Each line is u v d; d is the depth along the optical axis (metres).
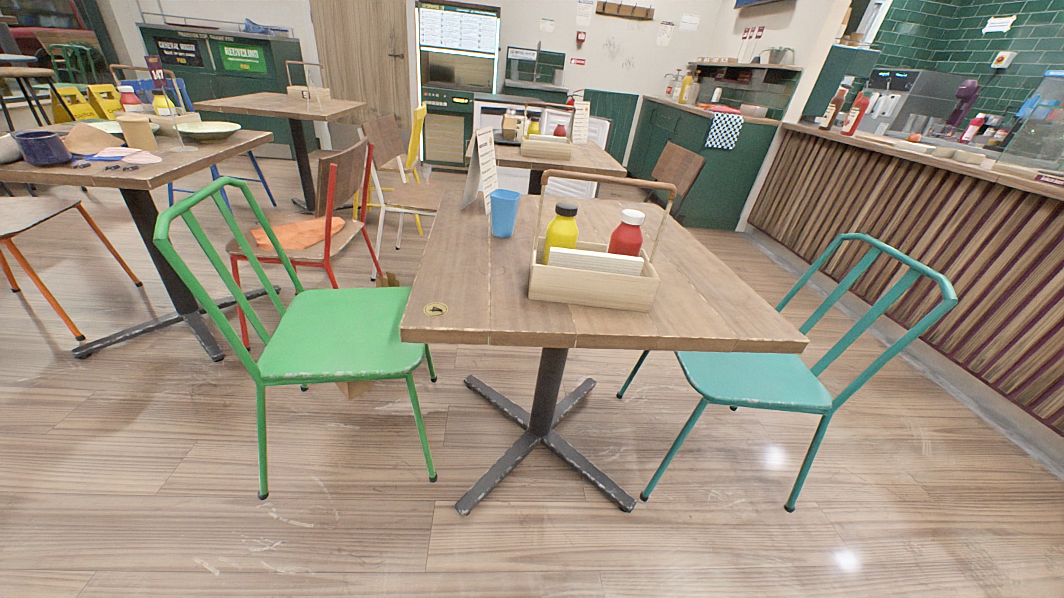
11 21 2.415
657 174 2.143
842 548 1.074
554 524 1.055
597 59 3.941
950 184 1.800
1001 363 1.579
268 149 3.710
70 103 2.916
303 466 1.123
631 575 0.966
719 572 0.991
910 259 0.875
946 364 1.802
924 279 1.889
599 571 0.966
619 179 0.601
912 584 1.007
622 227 0.666
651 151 3.845
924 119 3.586
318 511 1.020
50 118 2.943
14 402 1.194
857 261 2.247
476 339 0.586
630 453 1.278
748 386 0.967
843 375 1.753
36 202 1.448
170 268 1.453
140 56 3.670
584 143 2.065
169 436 1.157
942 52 3.960
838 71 2.774
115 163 1.049
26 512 0.937
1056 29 3.118
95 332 1.497
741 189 3.132
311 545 0.949
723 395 0.930
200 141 1.307
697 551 1.031
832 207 2.457
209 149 1.255
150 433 1.158
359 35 3.731
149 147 1.173
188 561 0.891
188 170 1.112
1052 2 3.146
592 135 2.500
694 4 3.718
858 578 1.009
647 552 1.017
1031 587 1.026
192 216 0.751
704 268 0.848
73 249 1.998
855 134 2.554
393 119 1.949
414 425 1.286
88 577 0.843
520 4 3.658
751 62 3.034
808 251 2.602
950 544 1.111
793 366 1.056
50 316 1.547
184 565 0.884
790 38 2.810
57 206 1.437
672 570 0.985
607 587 0.938
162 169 1.044
